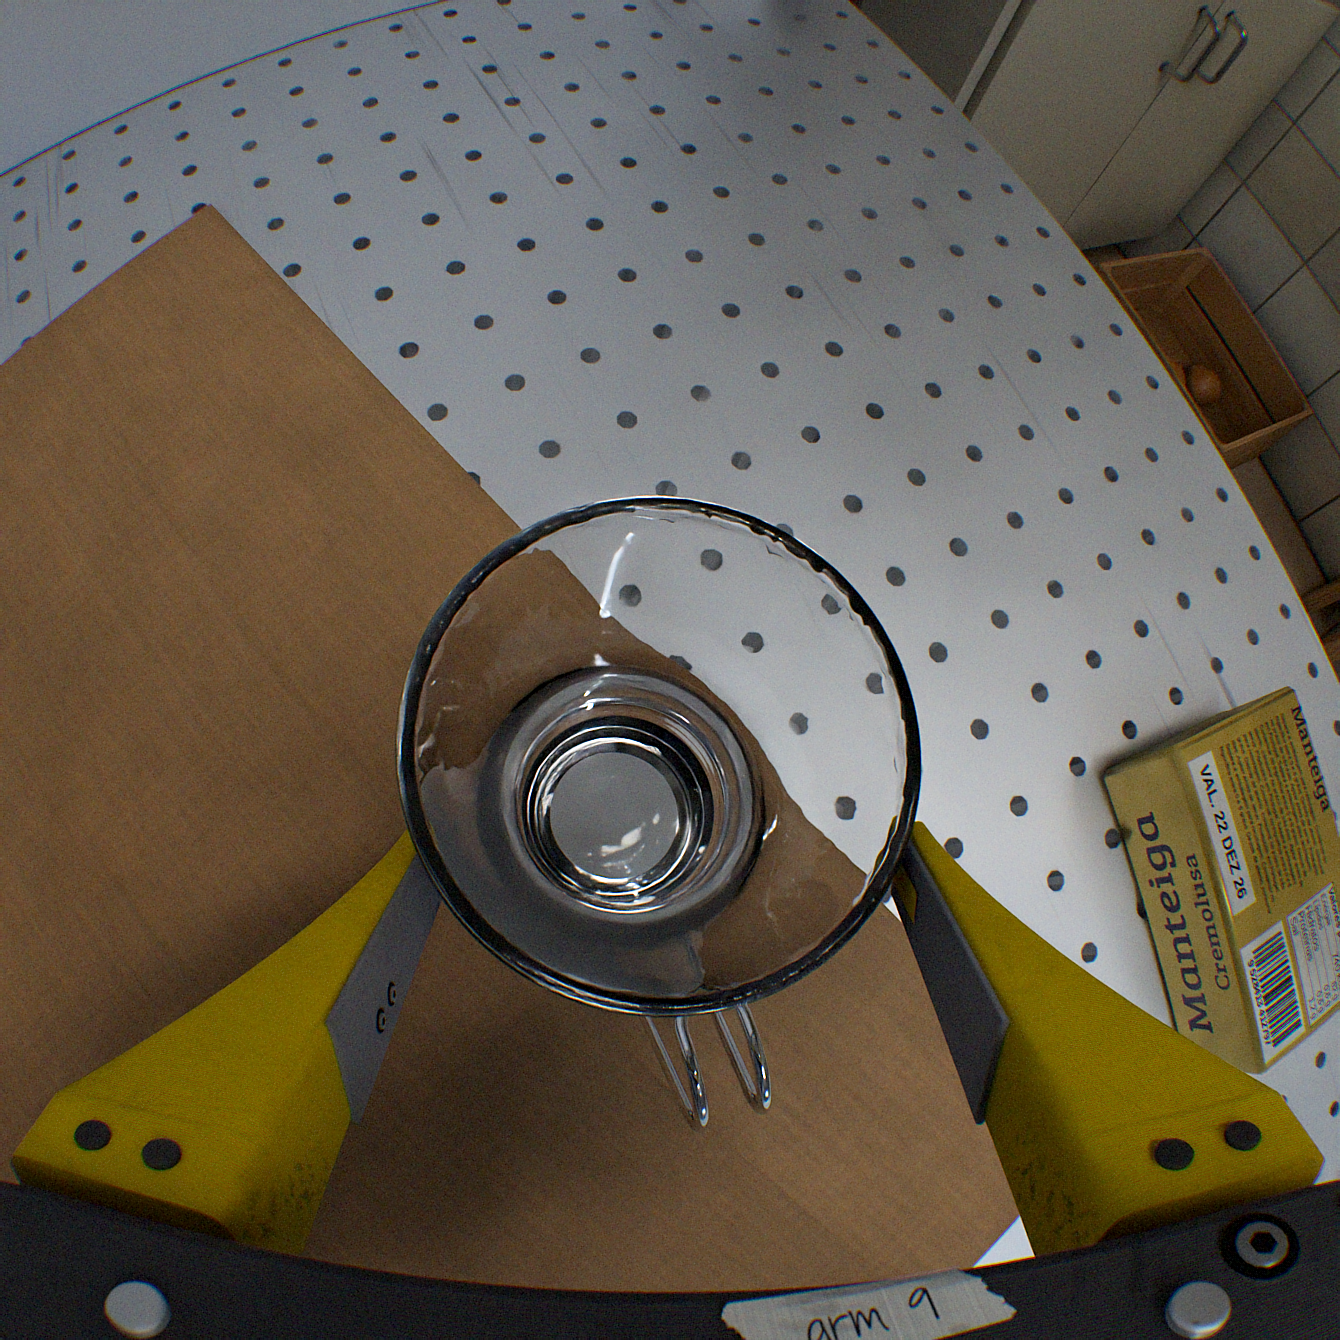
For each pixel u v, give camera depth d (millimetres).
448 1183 204
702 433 277
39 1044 193
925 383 296
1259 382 1139
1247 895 219
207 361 256
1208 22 646
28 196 269
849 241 310
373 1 307
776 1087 223
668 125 315
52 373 247
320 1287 55
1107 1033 94
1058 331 314
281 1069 89
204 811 221
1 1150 180
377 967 119
